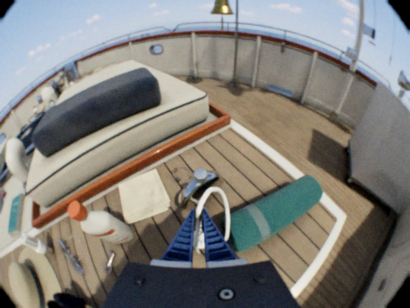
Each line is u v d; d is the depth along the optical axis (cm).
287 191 27.3
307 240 25.6
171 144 44.0
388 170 50.1
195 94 47.4
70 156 31.2
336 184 94.5
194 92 48.3
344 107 142.0
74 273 19.5
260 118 157.3
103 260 24.0
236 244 21.6
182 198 27.5
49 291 11.3
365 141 74.9
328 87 144.6
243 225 23.2
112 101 33.5
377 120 58.6
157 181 38.9
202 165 42.6
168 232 30.1
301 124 150.2
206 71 232.8
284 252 24.9
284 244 26.2
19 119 137.4
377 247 42.4
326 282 45.9
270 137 136.1
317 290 44.4
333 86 138.1
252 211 25.2
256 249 26.5
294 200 25.3
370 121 70.7
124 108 36.7
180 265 7.6
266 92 203.8
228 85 219.6
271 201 26.1
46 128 25.9
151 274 5.5
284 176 38.5
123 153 41.2
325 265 54.8
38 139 25.1
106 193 37.2
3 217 20.1
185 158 44.6
